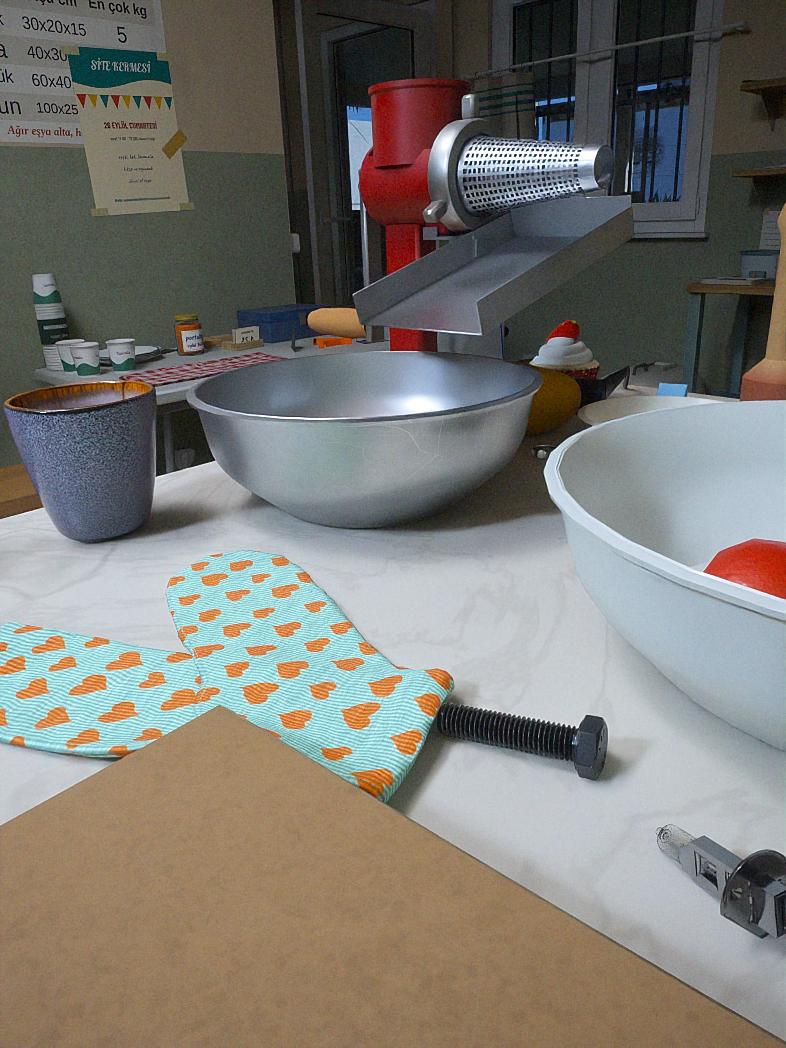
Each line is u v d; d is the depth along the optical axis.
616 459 0.387
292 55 4.747
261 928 0.167
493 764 0.261
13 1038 0.145
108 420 0.421
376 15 3.755
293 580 0.394
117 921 0.170
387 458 0.403
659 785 0.248
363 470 0.405
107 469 0.432
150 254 2.266
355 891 0.176
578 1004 0.148
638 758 0.260
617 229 0.559
